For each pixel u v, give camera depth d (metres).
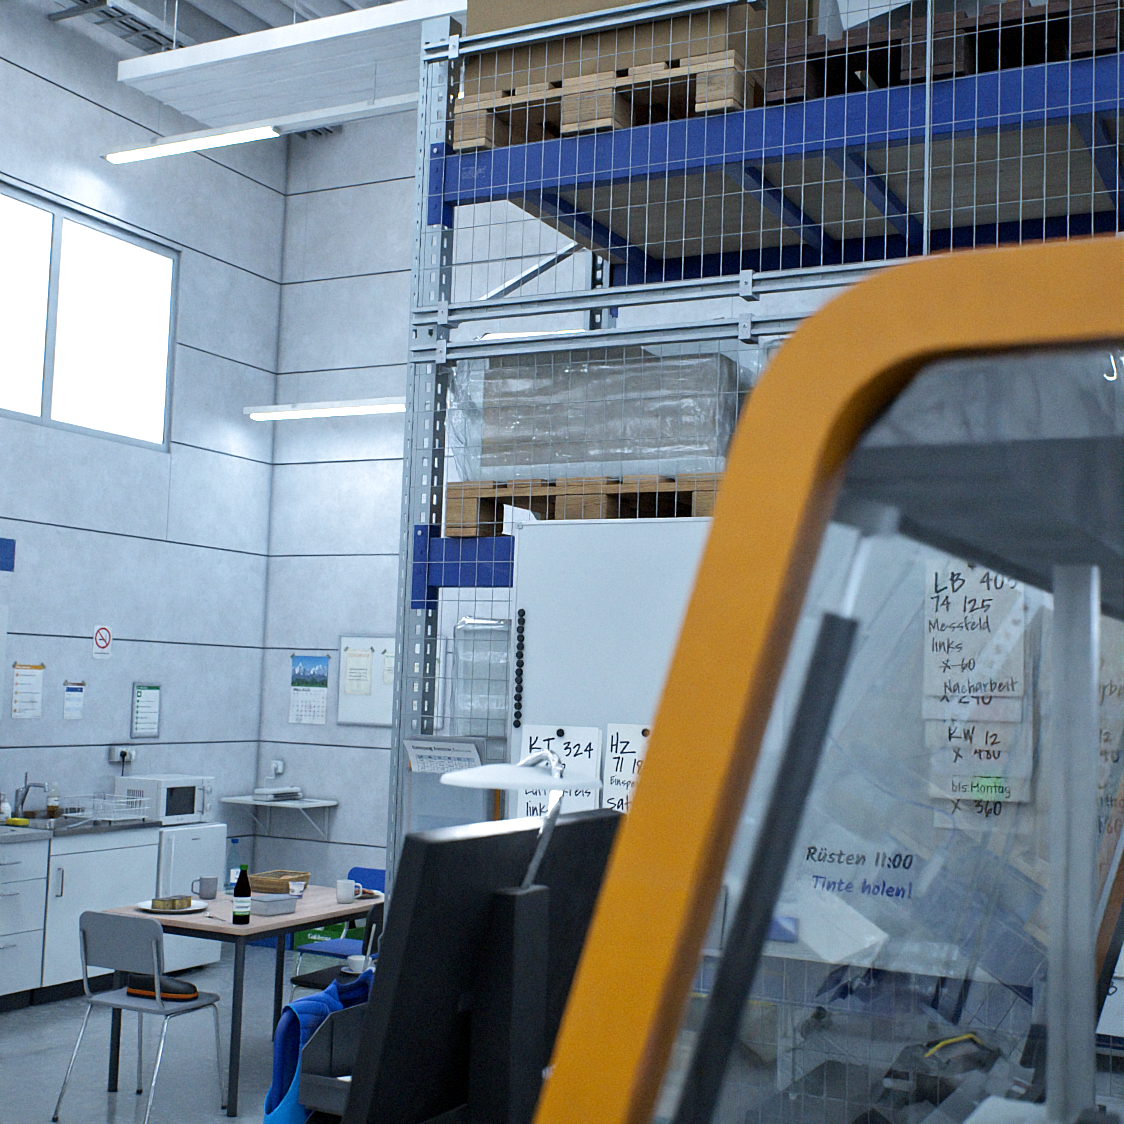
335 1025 3.413
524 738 3.744
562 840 1.902
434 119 4.112
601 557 3.688
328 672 10.021
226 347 9.962
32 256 8.562
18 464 8.403
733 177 4.002
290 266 10.451
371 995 1.638
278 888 6.924
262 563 10.283
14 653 8.372
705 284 3.636
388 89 8.412
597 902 2.035
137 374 9.300
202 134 8.482
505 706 3.802
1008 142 3.788
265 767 10.197
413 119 10.071
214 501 9.851
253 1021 7.604
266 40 7.919
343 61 8.051
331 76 8.258
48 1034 7.187
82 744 8.818
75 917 7.951
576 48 3.908
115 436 9.106
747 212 4.414
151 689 9.318
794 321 3.535
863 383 0.718
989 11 3.404
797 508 0.726
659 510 4.257
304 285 10.381
